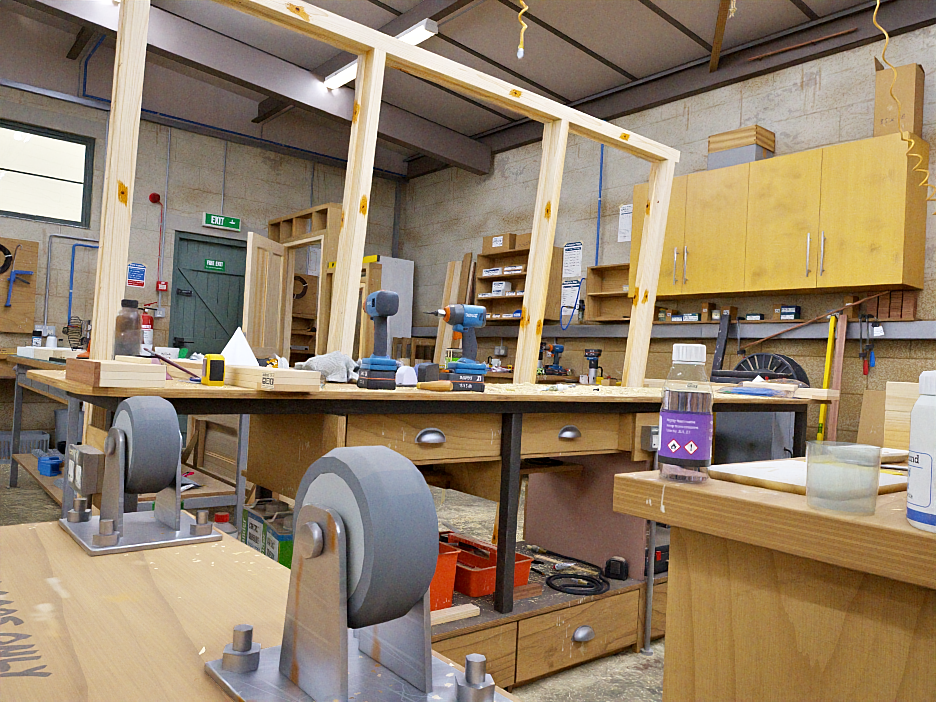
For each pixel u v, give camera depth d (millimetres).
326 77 5774
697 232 4826
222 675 201
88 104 6048
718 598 699
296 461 1829
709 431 707
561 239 6249
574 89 5994
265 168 7112
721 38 4644
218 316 6933
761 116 4850
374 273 5614
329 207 6150
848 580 607
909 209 3875
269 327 6514
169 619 248
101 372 1306
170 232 6544
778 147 4745
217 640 232
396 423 1844
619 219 5755
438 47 5532
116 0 4787
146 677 203
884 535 544
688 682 720
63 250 5995
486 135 7109
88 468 1404
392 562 180
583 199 6072
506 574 2046
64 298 6007
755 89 4895
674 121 5396
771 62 4810
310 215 6544
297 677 197
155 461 343
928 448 533
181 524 371
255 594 278
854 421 4285
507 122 6861
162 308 6476
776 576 656
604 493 2584
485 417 2038
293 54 5928
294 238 6653
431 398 1775
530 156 6611
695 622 718
